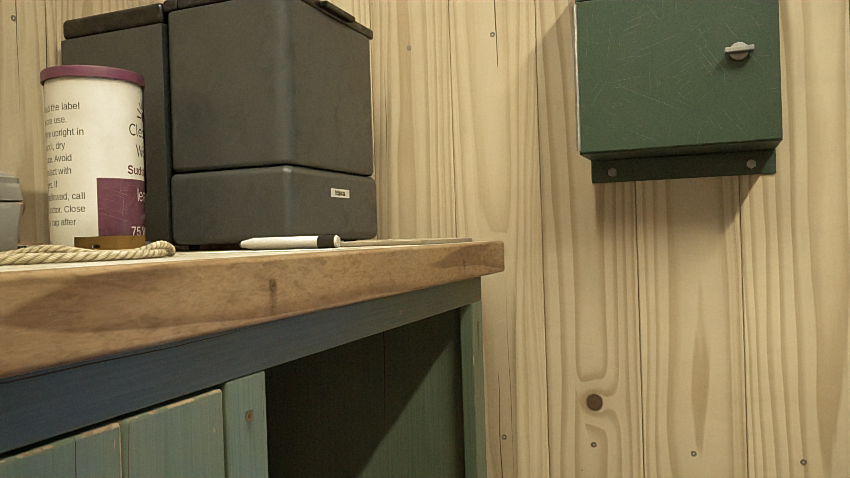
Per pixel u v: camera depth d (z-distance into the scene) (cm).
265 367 51.5
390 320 71.7
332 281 54.9
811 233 92.4
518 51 106.2
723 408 96.7
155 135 89.8
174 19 88.4
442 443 101.2
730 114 86.3
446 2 110.2
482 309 108.9
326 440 108.1
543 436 105.8
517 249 106.8
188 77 87.8
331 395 107.6
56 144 76.8
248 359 49.6
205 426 45.2
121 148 78.5
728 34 86.2
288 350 54.3
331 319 60.6
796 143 92.9
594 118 92.2
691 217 97.7
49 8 97.9
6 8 91.8
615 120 91.2
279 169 83.4
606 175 101.5
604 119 91.7
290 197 83.2
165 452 41.8
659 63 89.2
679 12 88.2
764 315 94.6
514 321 107.1
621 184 101.1
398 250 66.8
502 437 108.0
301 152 85.2
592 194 102.6
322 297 53.4
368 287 60.6
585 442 103.5
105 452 37.7
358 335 65.1
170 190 89.9
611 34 91.2
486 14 107.9
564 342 104.4
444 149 110.8
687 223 97.9
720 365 96.7
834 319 91.6
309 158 86.9
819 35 91.7
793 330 93.4
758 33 85.0
